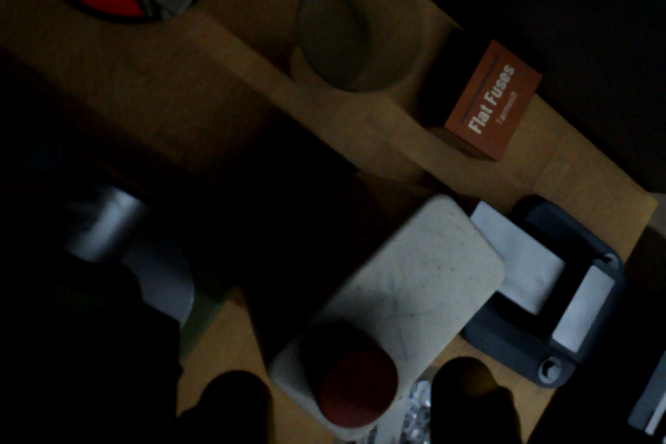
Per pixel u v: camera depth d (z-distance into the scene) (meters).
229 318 0.405
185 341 0.369
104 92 0.368
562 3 0.369
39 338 0.156
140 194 0.194
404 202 0.306
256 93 0.410
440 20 0.472
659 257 1.826
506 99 0.450
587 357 0.439
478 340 0.477
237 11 0.403
